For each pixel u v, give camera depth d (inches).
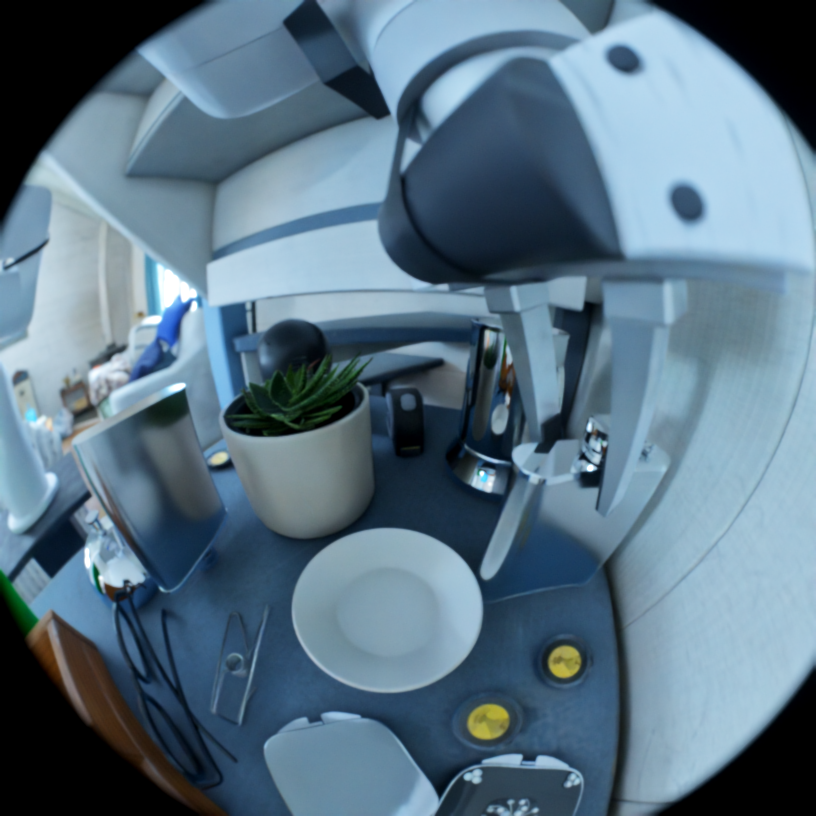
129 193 5.33
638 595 4.40
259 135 8.04
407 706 2.98
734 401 2.84
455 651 3.72
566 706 2.56
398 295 44.92
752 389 2.31
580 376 13.93
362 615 4.75
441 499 9.03
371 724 2.32
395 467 10.59
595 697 2.54
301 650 3.82
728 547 2.18
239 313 20.11
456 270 2.37
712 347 3.55
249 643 3.55
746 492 2.15
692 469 3.98
